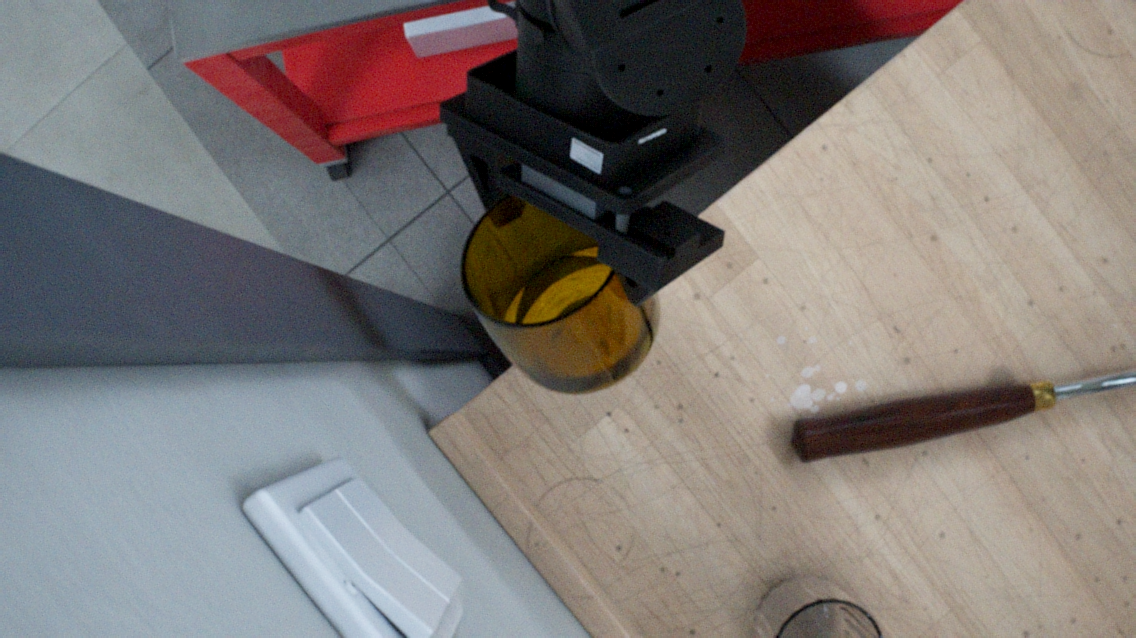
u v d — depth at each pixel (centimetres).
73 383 28.3
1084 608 79.4
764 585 79.5
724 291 80.2
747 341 80.1
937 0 145.4
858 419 77.0
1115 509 79.6
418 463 64.1
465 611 49.0
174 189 167.0
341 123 146.2
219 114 167.3
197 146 167.1
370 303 83.6
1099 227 80.3
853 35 146.4
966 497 79.7
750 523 79.7
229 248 51.4
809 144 80.5
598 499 79.8
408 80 145.2
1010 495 79.7
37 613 19.4
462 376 121.5
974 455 79.8
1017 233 80.3
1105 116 80.5
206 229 49.7
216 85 110.2
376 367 74.9
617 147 49.1
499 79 54.8
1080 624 79.3
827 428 77.0
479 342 162.0
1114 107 80.5
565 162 50.9
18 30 167.8
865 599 79.5
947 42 80.7
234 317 43.2
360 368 69.2
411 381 84.8
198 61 101.4
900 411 77.0
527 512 73.8
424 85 145.2
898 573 79.5
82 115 167.4
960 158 80.4
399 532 42.2
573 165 50.7
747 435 79.9
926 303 80.1
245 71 108.0
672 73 43.8
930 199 80.4
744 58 146.4
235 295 45.9
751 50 146.4
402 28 145.5
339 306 69.1
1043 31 80.7
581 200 51.1
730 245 80.3
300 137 139.8
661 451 79.9
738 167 166.8
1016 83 80.6
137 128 167.3
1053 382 79.9
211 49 99.4
